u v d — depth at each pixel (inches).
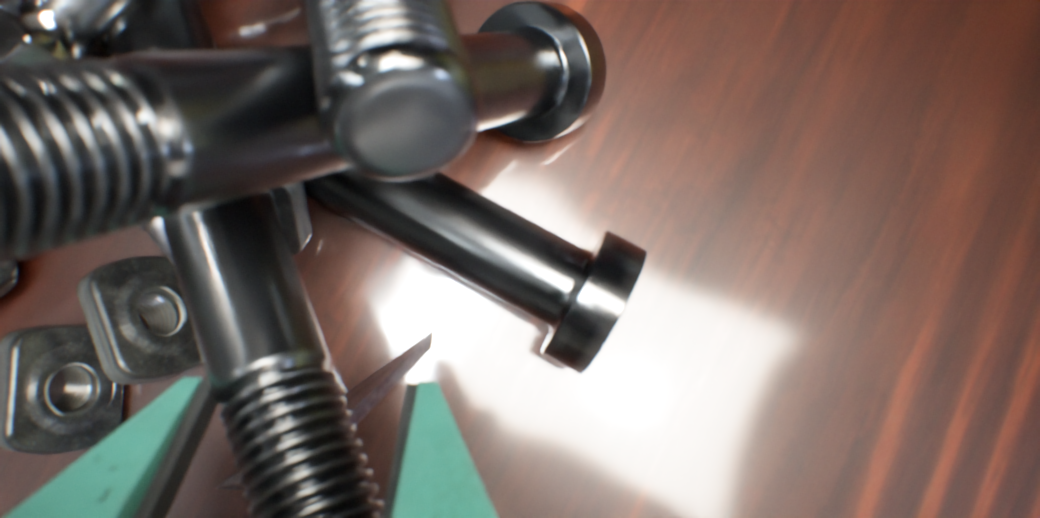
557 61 6.52
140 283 6.41
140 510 3.94
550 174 7.44
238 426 4.49
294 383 4.56
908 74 7.85
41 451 6.16
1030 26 8.01
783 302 7.51
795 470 7.36
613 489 7.21
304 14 7.40
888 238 7.66
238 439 4.43
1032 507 7.52
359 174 6.39
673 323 7.40
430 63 3.20
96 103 2.92
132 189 3.12
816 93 7.75
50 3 4.99
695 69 7.67
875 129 7.76
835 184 7.67
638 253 6.40
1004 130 7.88
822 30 7.82
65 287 6.98
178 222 4.92
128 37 5.46
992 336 7.66
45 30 5.00
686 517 7.24
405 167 3.53
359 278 7.20
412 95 3.25
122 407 6.92
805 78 7.75
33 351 6.13
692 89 7.64
